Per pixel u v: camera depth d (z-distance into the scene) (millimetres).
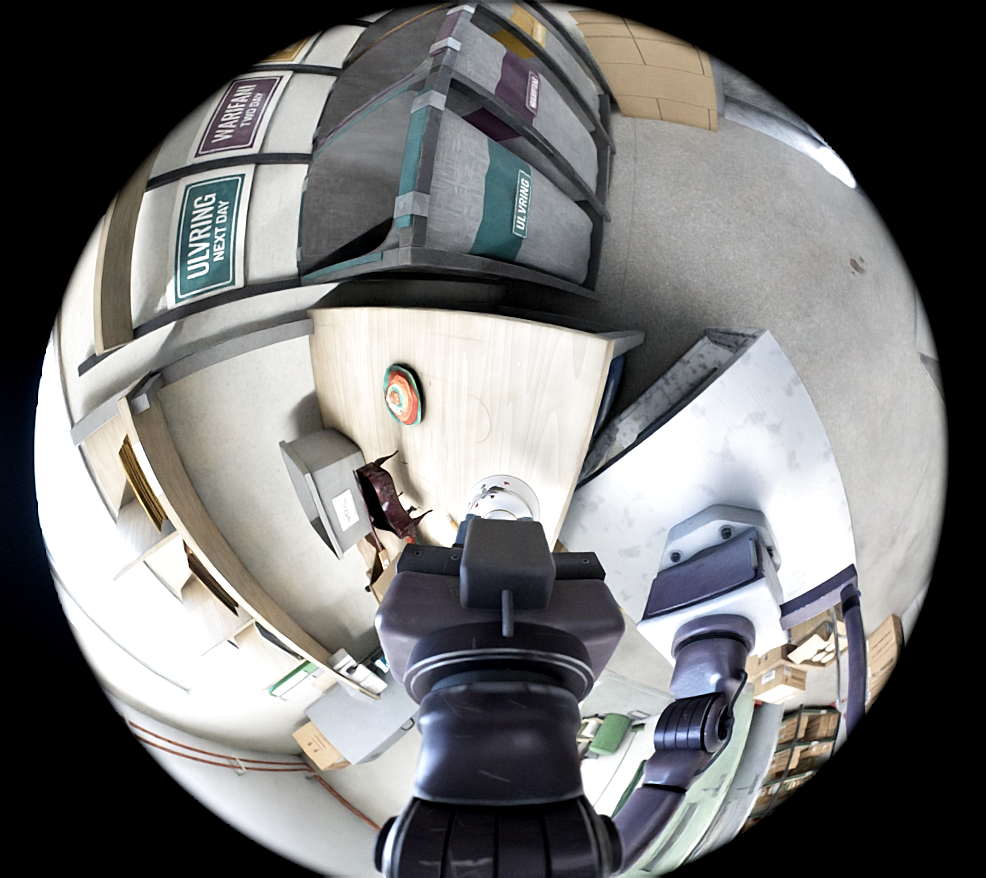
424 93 124
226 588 324
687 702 170
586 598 96
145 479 178
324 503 523
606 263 847
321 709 929
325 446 556
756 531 259
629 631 1552
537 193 430
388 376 395
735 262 549
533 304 1101
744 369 256
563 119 330
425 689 72
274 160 208
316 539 815
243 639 518
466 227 354
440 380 354
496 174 322
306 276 424
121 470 191
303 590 808
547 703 53
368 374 450
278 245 381
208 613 344
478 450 366
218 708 383
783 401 230
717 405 300
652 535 440
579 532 538
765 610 185
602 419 848
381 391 445
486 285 1046
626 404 1057
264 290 392
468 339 302
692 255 641
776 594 201
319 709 924
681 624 270
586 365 239
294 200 339
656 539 438
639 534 456
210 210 177
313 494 485
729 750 492
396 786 879
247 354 449
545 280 545
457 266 337
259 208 283
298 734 739
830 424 494
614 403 1087
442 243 348
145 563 255
